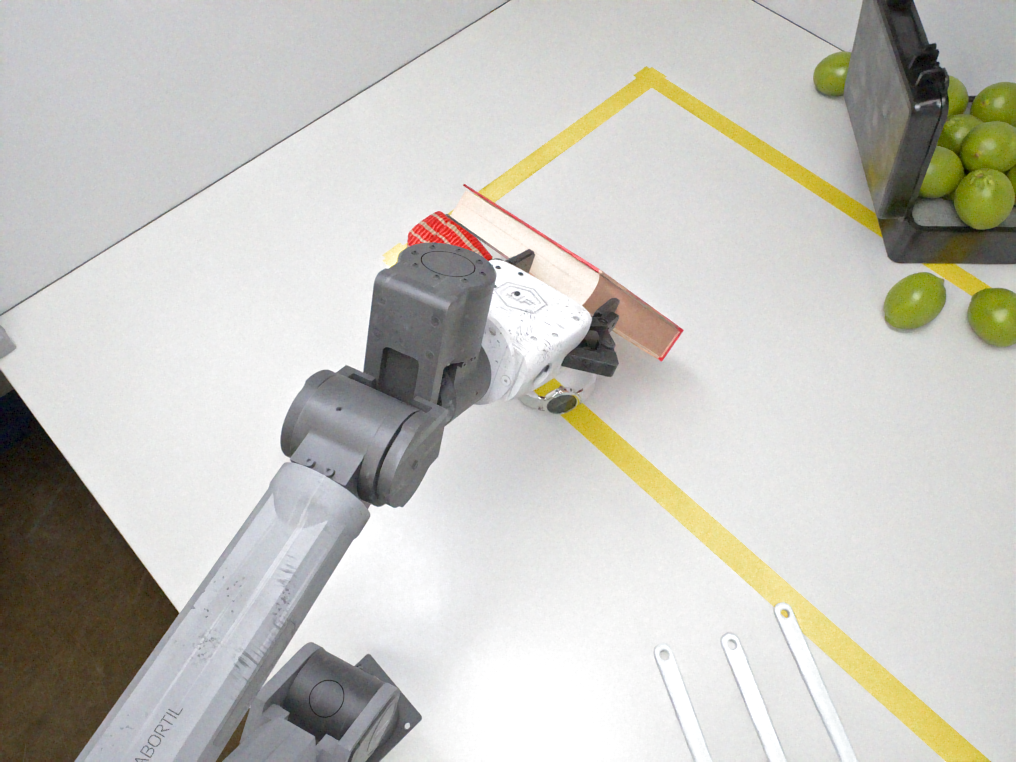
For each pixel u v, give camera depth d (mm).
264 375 863
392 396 452
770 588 744
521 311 539
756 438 821
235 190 999
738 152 1025
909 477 799
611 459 810
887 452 812
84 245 926
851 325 891
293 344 883
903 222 883
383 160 1023
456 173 1010
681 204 982
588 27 1153
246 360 873
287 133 1040
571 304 571
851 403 841
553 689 701
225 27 873
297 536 372
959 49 1000
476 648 718
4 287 886
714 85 1089
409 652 717
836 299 909
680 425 830
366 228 966
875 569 752
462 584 748
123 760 320
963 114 896
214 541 770
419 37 1100
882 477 799
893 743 677
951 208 886
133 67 826
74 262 932
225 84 921
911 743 677
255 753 484
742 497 789
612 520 778
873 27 817
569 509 784
